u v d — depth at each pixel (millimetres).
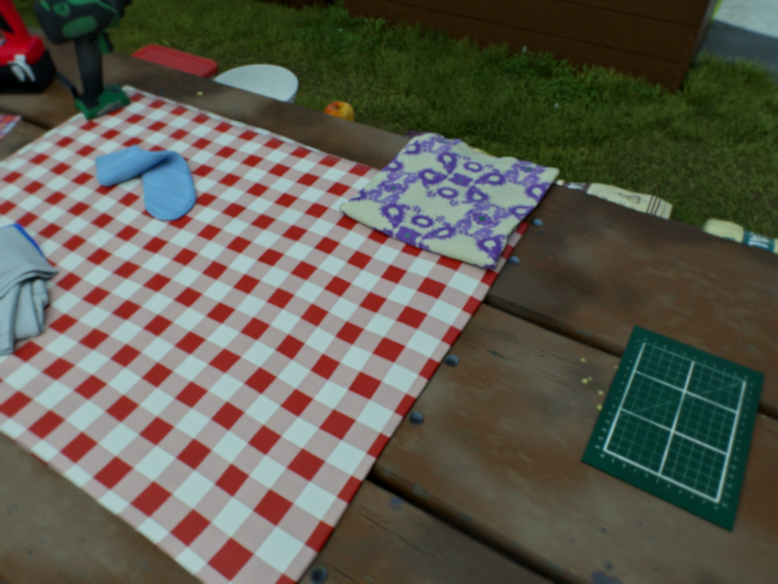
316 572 478
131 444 562
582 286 675
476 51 2574
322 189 806
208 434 566
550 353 615
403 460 543
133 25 2910
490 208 746
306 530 499
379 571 479
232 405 587
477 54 2624
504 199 767
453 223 729
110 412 586
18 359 634
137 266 723
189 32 2842
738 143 2110
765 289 661
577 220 749
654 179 1995
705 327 629
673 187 1966
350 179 817
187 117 941
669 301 655
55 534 509
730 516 493
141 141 904
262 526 501
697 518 497
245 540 493
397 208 751
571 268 694
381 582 474
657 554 479
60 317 673
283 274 704
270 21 2893
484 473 531
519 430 558
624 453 535
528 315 658
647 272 685
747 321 632
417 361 610
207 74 1530
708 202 1909
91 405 592
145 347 639
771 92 2295
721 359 598
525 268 697
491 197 768
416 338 629
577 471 529
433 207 761
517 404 577
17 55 970
